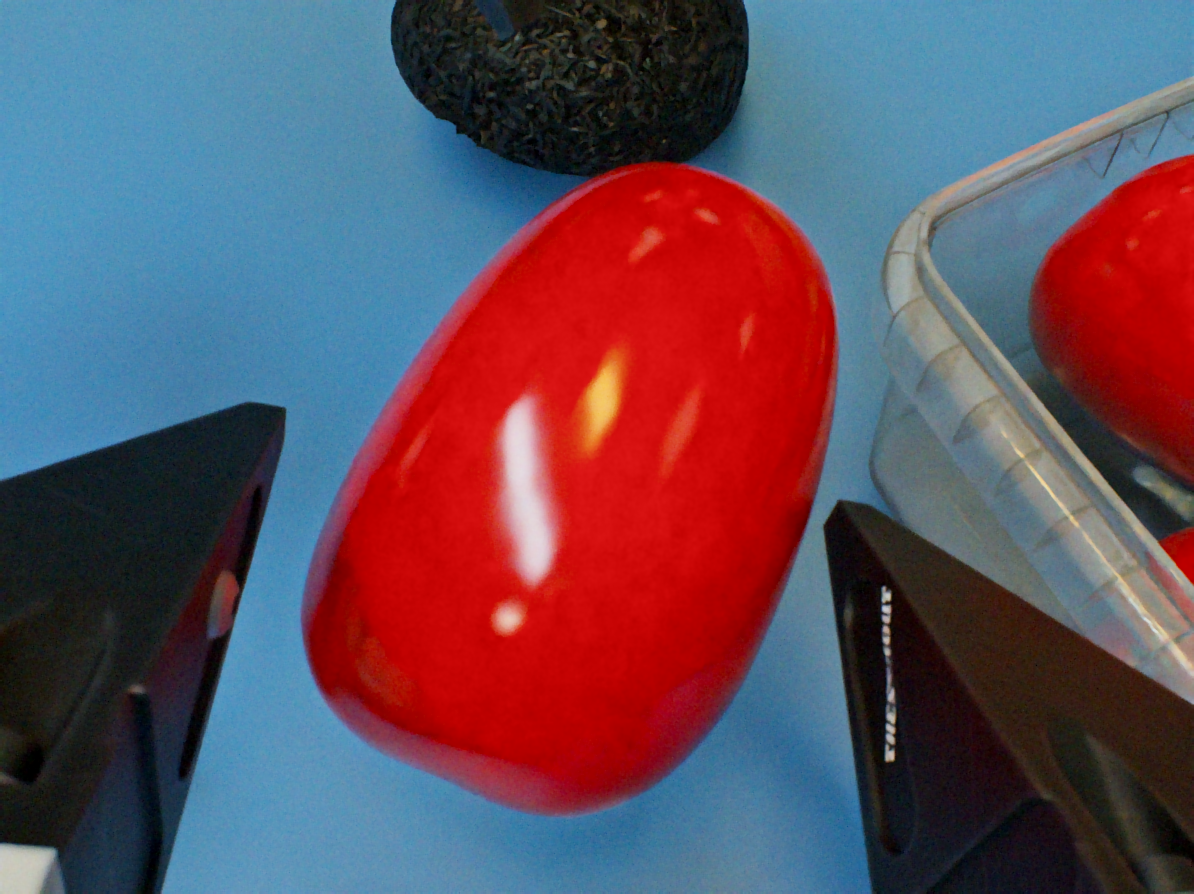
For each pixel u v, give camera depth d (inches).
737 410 4.13
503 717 3.98
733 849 7.45
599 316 4.12
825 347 4.52
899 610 4.14
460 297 4.68
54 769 2.34
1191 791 3.28
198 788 7.80
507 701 3.96
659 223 4.30
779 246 4.42
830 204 10.59
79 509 3.36
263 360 9.82
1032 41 11.75
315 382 9.67
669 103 9.33
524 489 3.97
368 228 10.63
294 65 11.96
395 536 4.11
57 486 3.46
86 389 9.71
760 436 4.19
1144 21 11.86
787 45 11.86
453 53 9.29
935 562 4.47
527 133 9.40
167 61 12.07
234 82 11.85
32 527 3.21
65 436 9.45
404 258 10.41
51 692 2.73
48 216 10.87
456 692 3.98
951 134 11.04
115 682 2.65
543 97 9.13
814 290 4.50
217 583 3.46
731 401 4.12
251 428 4.20
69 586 2.98
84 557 3.12
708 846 7.47
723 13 9.46
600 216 4.39
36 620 2.84
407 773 7.80
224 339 9.96
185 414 9.53
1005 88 11.38
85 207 10.92
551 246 4.39
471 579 3.95
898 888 3.79
